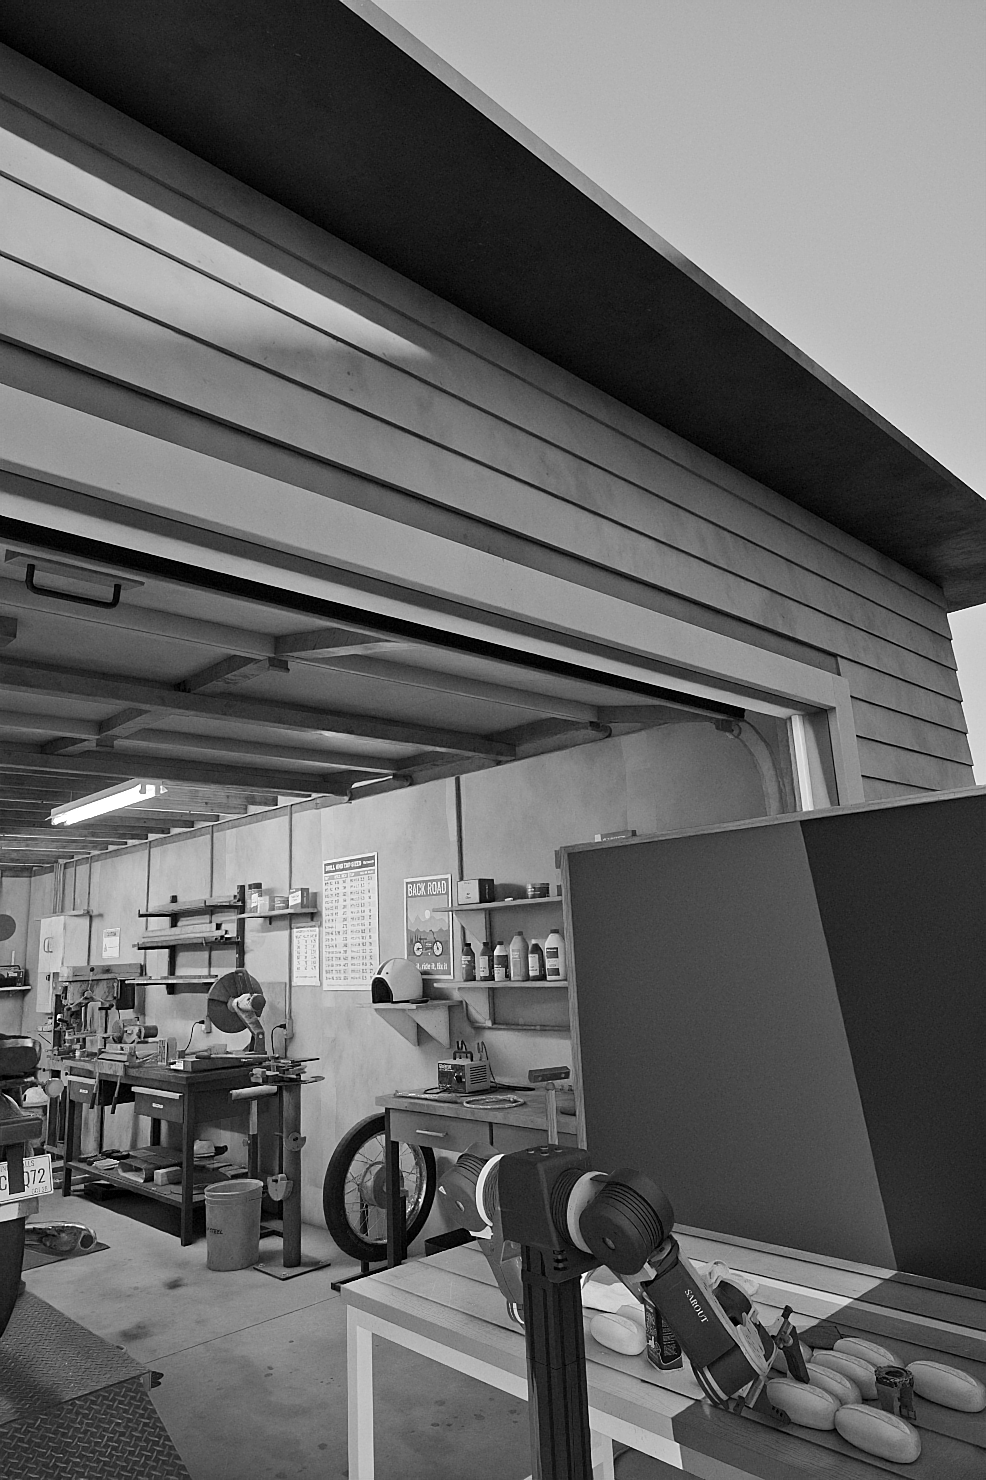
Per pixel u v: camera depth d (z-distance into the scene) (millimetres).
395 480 1565
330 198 1506
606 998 2747
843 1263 2128
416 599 1601
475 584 1629
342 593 1558
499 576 1677
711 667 2124
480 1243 1481
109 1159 6325
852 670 2707
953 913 2066
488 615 1695
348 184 1480
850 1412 1376
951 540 2969
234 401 1370
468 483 1697
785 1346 1467
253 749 3385
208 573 1592
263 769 4003
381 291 1632
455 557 1607
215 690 2551
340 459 1489
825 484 2555
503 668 2445
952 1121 2017
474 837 4862
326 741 3433
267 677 2611
